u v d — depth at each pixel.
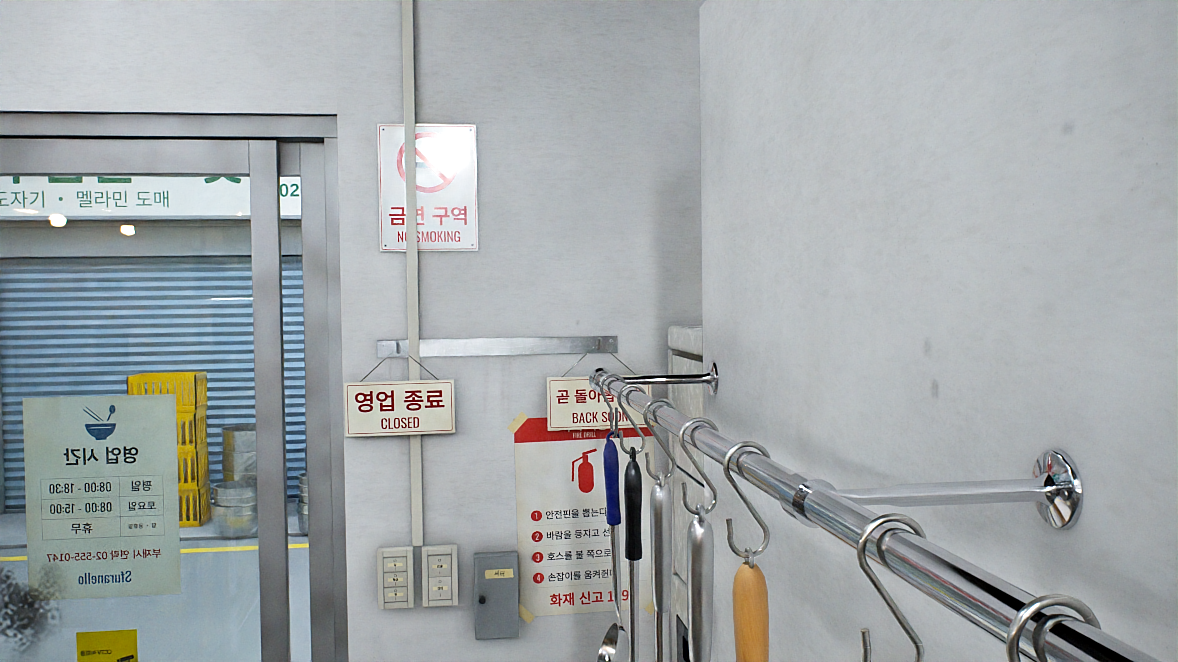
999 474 0.625
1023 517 0.599
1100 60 0.521
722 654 1.293
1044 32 0.570
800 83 0.968
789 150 1.003
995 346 0.627
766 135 1.075
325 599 2.216
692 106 2.222
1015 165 0.601
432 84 2.146
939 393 0.701
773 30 1.046
